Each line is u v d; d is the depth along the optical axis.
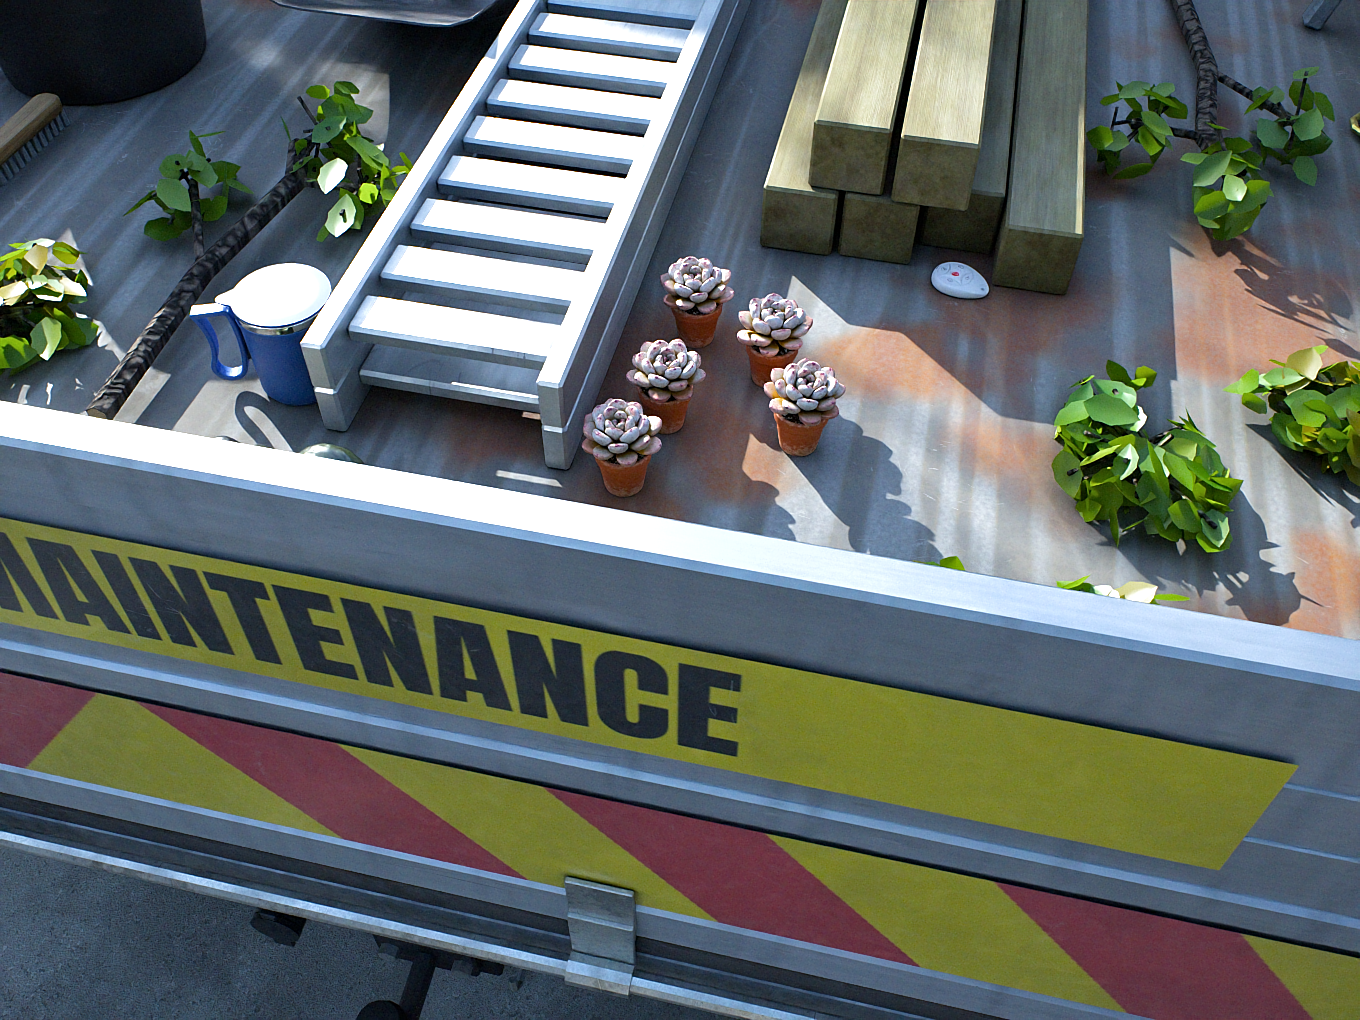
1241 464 1.096
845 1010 0.825
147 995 1.770
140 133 1.429
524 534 0.517
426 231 1.167
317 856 0.830
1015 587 0.499
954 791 0.591
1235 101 1.489
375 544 0.544
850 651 0.531
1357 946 0.612
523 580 0.539
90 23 1.383
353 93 1.365
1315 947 0.630
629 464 1.007
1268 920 0.613
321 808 0.772
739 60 1.545
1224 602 0.996
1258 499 1.069
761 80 1.514
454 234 1.163
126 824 0.866
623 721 0.611
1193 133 1.349
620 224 1.149
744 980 0.826
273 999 1.768
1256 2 1.651
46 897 1.865
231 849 0.857
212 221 1.320
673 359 1.068
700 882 0.729
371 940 1.825
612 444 1.005
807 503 1.063
